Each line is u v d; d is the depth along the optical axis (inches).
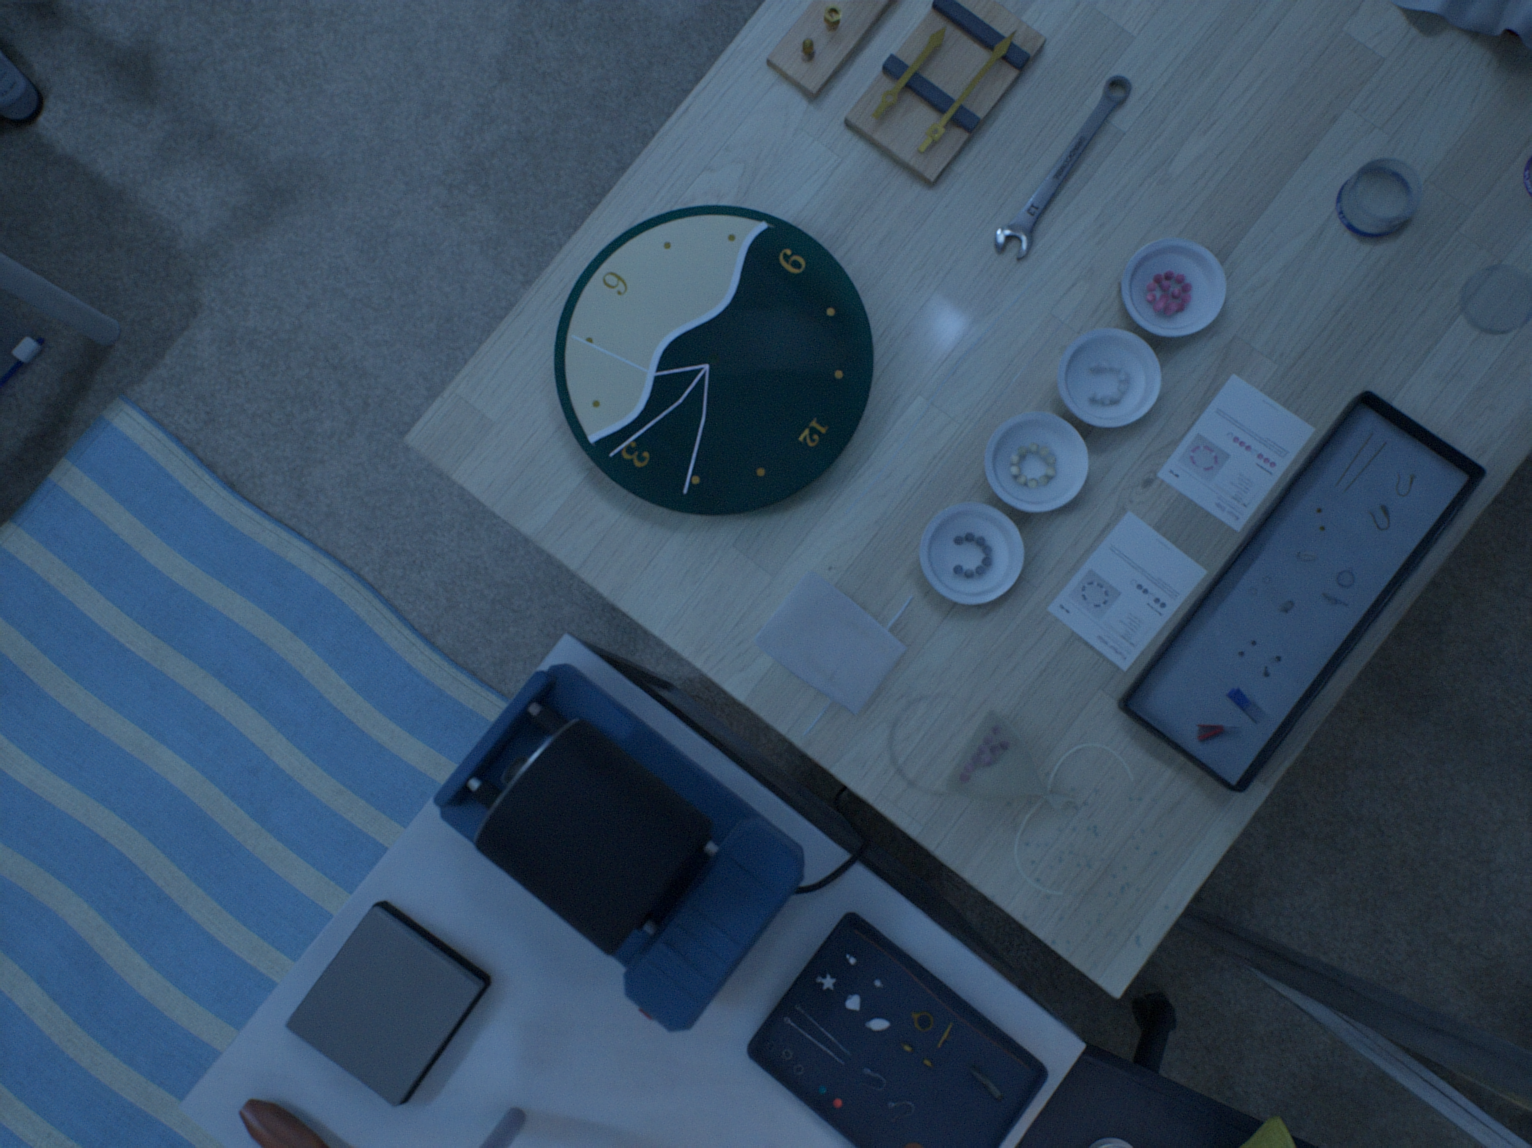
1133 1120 46.36
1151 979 64.37
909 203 38.28
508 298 69.07
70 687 66.34
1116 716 36.31
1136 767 36.13
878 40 38.92
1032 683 36.44
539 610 66.91
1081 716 36.32
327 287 69.19
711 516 37.12
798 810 42.62
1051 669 36.49
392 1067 34.29
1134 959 35.47
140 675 66.39
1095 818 35.95
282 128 70.32
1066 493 36.38
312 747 65.86
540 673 33.65
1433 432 37.28
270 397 68.44
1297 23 38.87
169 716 66.12
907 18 39.00
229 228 69.63
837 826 61.03
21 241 69.57
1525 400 37.38
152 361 68.72
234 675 66.36
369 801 65.50
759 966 35.50
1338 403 37.41
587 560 36.97
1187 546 36.91
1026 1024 35.27
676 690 63.66
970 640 36.61
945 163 38.01
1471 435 37.26
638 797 30.26
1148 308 37.60
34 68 70.77
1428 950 64.50
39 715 66.17
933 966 35.47
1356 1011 42.42
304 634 66.60
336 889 64.96
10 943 64.77
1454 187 38.19
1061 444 36.93
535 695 33.64
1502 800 65.40
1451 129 38.41
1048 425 36.77
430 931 35.68
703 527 37.08
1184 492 37.08
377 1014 34.46
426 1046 34.35
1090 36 38.88
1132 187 38.28
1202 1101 47.08
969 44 38.46
